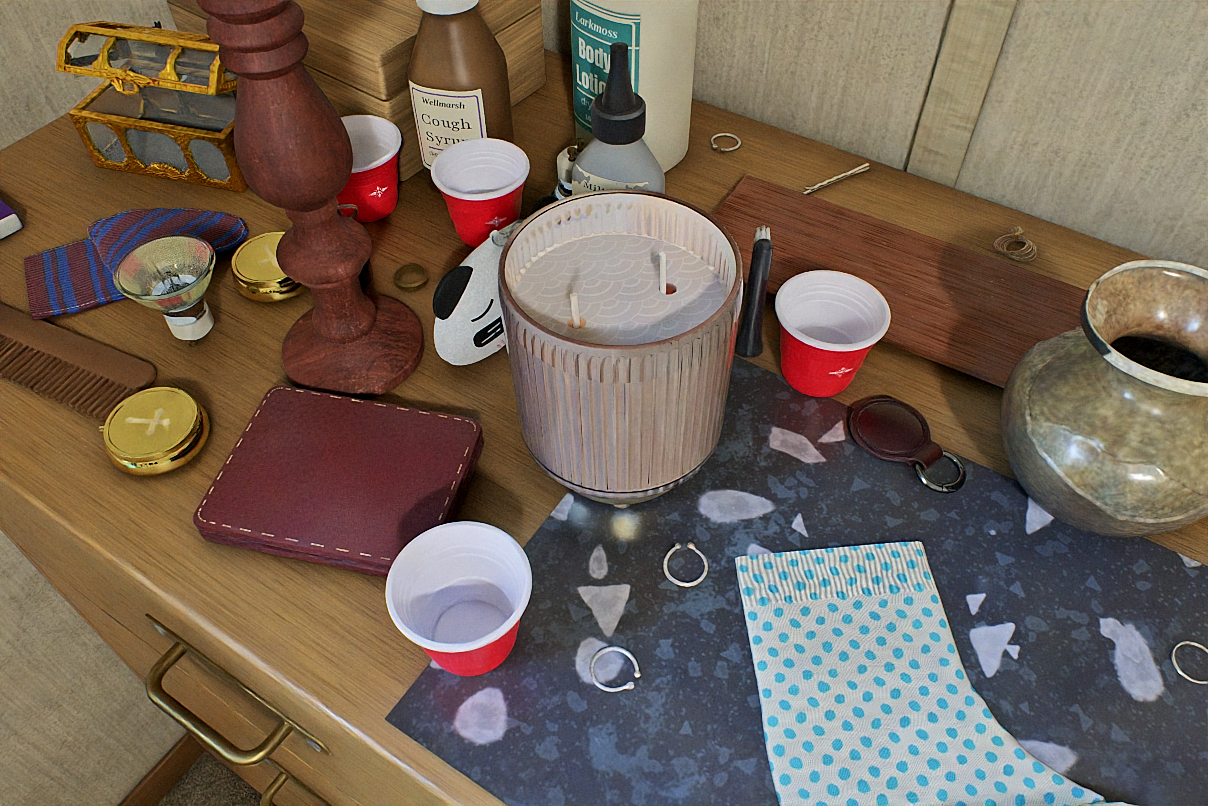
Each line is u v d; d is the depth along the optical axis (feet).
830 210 1.879
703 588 1.362
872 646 1.294
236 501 1.406
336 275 1.446
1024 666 1.282
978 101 1.843
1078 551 1.400
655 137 1.909
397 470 1.443
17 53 2.149
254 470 1.443
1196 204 1.758
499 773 1.191
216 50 1.820
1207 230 1.779
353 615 1.336
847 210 1.879
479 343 1.570
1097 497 1.253
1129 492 1.229
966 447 1.529
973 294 1.721
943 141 1.941
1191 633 1.312
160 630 1.872
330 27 1.829
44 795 3.268
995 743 1.206
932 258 1.786
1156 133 1.715
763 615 1.325
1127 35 1.633
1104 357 1.183
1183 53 1.603
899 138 2.014
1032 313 1.689
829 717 1.229
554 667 1.283
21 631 2.876
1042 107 1.800
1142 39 1.624
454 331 1.535
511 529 1.429
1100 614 1.332
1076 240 1.865
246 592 1.360
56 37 2.211
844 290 1.581
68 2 2.200
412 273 1.803
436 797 1.185
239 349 1.674
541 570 1.381
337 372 1.584
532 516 1.444
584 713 1.241
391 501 1.406
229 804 3.842
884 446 1.502
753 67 2.098
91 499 1.465
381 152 1.908
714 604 1.345
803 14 1.947
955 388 1.612
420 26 1.729
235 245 1.837
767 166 2.023
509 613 1.311
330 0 1.901
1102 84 1.711
